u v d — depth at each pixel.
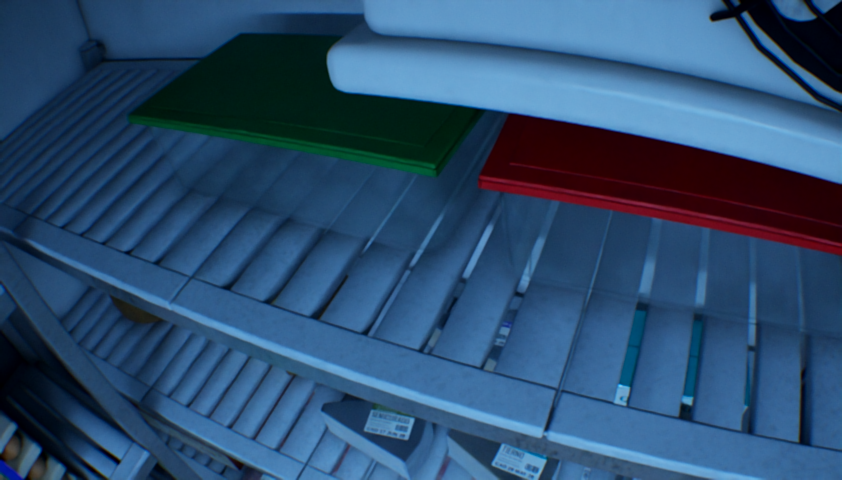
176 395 0.811
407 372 0.371
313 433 0.755
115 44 0.889
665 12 0.210
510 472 0.626
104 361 0.866
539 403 0.345
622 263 0.424
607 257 0.430
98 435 0.756
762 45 0.191
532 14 0.236
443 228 0.469
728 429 0.314
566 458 0.349
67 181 0.597
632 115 0.239
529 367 0.366
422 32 0.267
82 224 0.527
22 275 0.499
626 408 0.335
